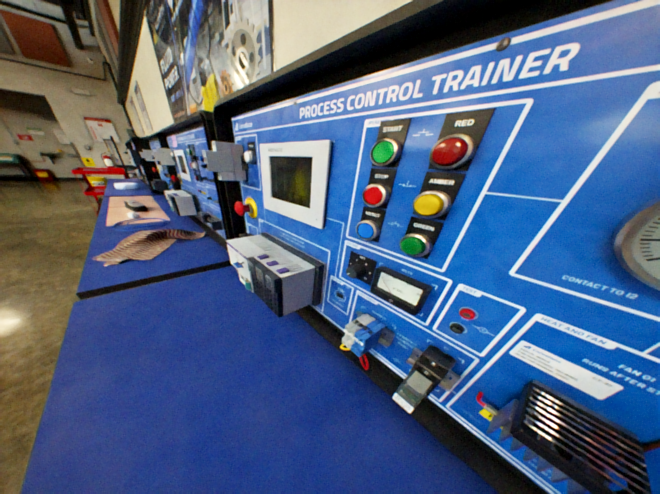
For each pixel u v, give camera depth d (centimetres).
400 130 17.8
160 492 19.4
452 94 14.6
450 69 14.2
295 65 21.2
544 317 14.8
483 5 11.9
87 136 495.9
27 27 388.0
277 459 22.0
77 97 461.1
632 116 9.9
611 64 9.9
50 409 25.0
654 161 9.9
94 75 461.0
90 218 295.9
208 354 33.3
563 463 11.8
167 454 21.9
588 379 14.1
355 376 31.3
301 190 30.7
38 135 583.2
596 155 11.0
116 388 27.7
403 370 27.2
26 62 406.0
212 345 35.0
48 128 587.7
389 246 22.6
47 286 144.5
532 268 14.4
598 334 13.0
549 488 18.3
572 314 13.6
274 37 64.7
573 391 14.9
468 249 17.0
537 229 13.6
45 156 607.4
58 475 20.0
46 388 83.1
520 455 19.2
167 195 88.4
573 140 11.4
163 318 40.1
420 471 21.8
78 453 21.5
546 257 13.7
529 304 15.2
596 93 10.4
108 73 437.4
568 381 14.9
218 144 37.8
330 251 30.7
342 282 30.9
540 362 15.8
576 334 13.8
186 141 70.2
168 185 137.5
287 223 37.4
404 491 20.4
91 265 57.0
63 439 22.5
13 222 262.0
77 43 409.7
